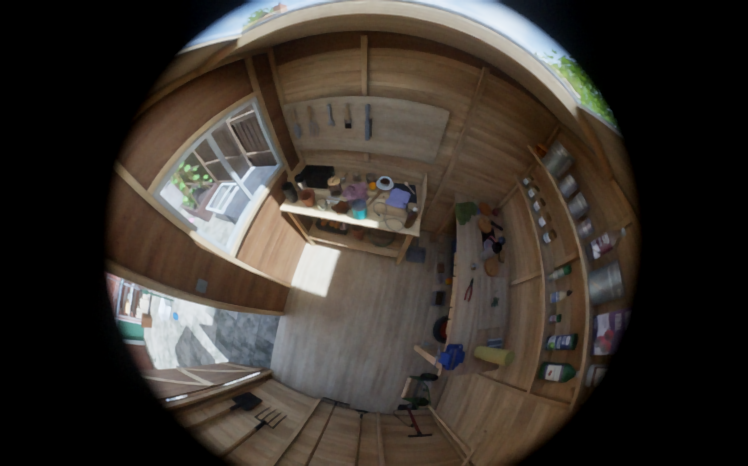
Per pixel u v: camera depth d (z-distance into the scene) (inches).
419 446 17.80
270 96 26.67
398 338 61.46
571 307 12.08
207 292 23.87
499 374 24.61
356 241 70.93
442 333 52.67
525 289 30.57
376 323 64.62
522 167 33.13
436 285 63.97
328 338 60.82
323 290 70.70
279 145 40.24
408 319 65.31
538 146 20.20
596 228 8.31
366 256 78.46
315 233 72.47
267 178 42.09
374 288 71.69
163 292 9.68
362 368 54.82
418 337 61.38
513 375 19.36
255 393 29.01
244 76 14.27
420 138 38.29
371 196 51.95
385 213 48.74
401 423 34.31
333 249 79.82
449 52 14.00
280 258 59.78
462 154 40.09
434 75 21.26
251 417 15.27
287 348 56.70
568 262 16.22
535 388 8.66
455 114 29.42
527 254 33.16
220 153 21.10
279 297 61.55
